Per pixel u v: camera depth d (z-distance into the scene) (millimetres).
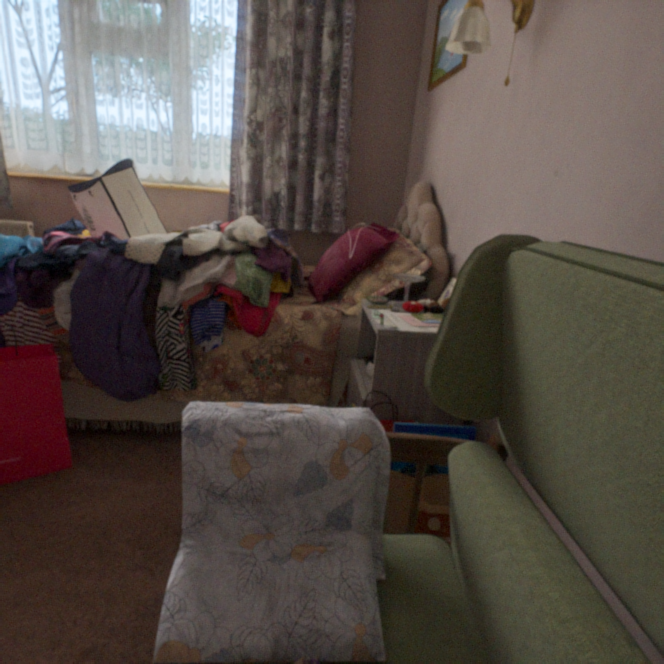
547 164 1176
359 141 2632
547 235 1159
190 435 785
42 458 1610
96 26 2491
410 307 1624
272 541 766
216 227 2332
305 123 2439
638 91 870
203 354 1827
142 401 1897
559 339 594
